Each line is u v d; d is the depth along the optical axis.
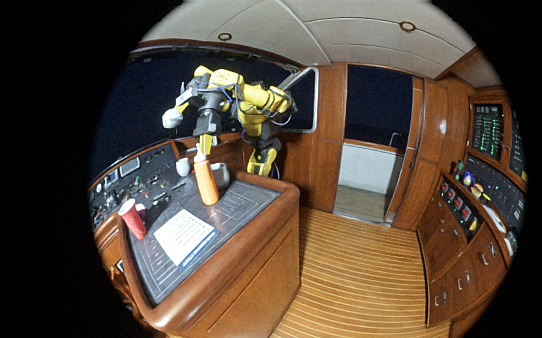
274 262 0.395
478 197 0.454
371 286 0.852
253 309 0.299
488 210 0.287
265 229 0.295
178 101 0.218
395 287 0.788
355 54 0.789
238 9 0.189
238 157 1.684
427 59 0.429
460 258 0.402
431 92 0.739
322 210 1.828
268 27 0.435
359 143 2.121
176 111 0.341
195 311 0.107
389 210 1.512
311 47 0.732
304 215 1.743
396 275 0.899
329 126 1.360
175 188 0.432
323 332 0.529
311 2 0.230
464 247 0.407
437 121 0.836
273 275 0.404
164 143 0.819
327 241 1.360
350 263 1.099
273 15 0.317
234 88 0.336
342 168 2.428
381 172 2.154
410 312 0.511
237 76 0.325
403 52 0.510
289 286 0.613
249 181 0.530
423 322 0.355
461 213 0.589
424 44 0.287
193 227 0.271
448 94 0.631
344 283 0.914
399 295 0.703
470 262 0.280
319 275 0.997
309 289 0.873
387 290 0.782
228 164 1.560
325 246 1.298
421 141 1.005
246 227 0.278
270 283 0.391
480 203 0.382
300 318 0.638
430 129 0.911
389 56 0.651
